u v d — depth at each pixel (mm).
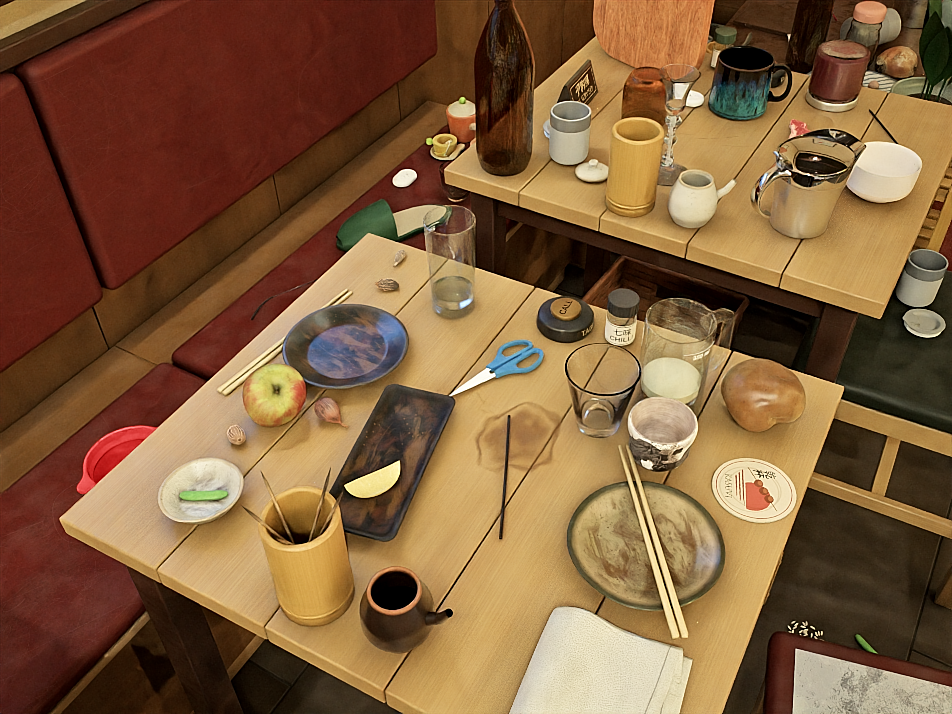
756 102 1592
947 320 1612
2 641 1202
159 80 1493
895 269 1306
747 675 1620
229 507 989
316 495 878
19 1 1302
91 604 1239
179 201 1621
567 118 1519
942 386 1497
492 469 1055
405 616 849
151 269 1689
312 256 1787
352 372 1161
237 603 935
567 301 1222
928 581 1752
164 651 1390
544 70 2846
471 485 1039
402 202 1917
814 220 1336
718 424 1099
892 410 1489
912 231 1370
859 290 1275
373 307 1235
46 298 1445
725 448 1072
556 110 1501
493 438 1089
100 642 1205
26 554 1299
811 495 1902
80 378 1607
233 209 1826
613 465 1057
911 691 1125
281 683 1625
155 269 1698
